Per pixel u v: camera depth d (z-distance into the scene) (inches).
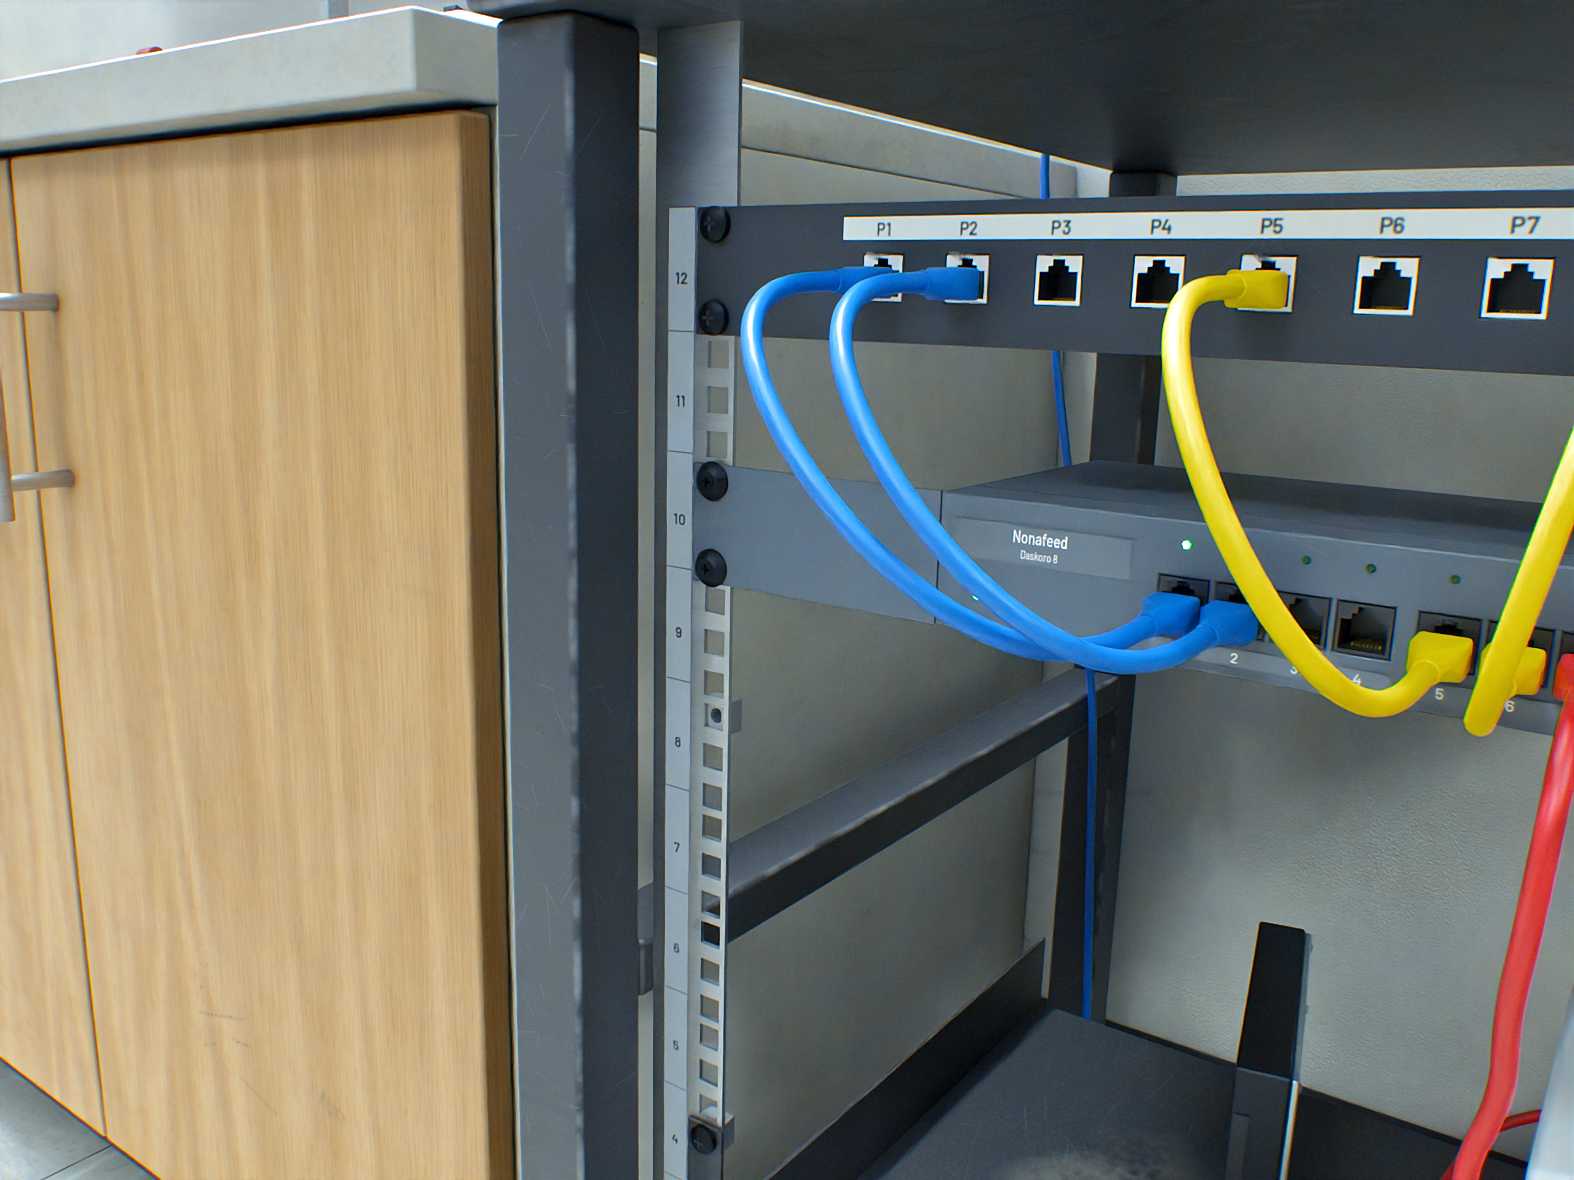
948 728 35.89
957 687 35.97
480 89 19.83
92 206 26.17
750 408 26.51
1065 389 38.72
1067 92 22.00
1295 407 34.97
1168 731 38.55
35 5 69.33
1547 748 32.69
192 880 28.15
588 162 17.17
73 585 29.19
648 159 23.04
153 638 27.45
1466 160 29.36
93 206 26.15
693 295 18.19
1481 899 34.17
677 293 18.35
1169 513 14.99
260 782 25.88
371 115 21.65
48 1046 34.25
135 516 27.09
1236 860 37.96
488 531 21.39
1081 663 12.00
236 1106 28.67
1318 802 36.29
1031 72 20.23
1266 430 35.51
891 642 32.61
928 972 37.13
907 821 27.24
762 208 17.20
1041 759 41.17
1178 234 14.08
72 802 30.99
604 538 18.48
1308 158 30.06
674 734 19.74
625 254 17.99
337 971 25.35
